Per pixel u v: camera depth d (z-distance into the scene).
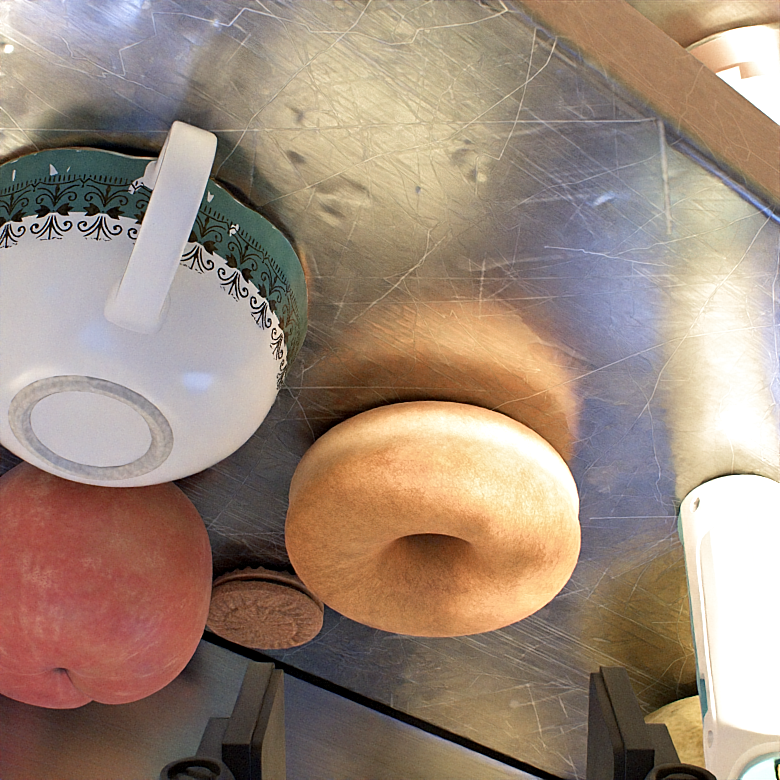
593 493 0.434
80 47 0.311
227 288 0.329
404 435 0.383
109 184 0.326
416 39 0.304
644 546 0.456
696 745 0.488
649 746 0.236
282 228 0.351
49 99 0.323
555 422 0.407
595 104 0.316
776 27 0.752
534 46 0.304
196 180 0.303
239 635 0.491
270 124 0.325
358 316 0.376
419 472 0.375
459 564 0.418
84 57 0.313
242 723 0.245
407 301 0.370
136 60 0.313
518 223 0.346
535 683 0.534
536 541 0.389
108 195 0.324
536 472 0.386
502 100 0.316
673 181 0.332
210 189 0.335
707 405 0.397
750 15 0.747
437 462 0.376
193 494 0.446
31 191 0.327
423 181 0.337
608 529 0.449
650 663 0.517
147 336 0.320
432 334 0.380
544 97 0.315
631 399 0.397
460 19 0.300
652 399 0.397
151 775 0.474
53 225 0.320
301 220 0.349
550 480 0.390
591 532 0.451
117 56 0.312
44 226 0.320
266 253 0.343
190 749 0.490
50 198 0.324
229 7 0.300
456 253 0.355
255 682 0.263
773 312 0.366
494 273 0.360
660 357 0.382
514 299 0.367
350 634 0.512
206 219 0.331
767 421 0.402
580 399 0.398
